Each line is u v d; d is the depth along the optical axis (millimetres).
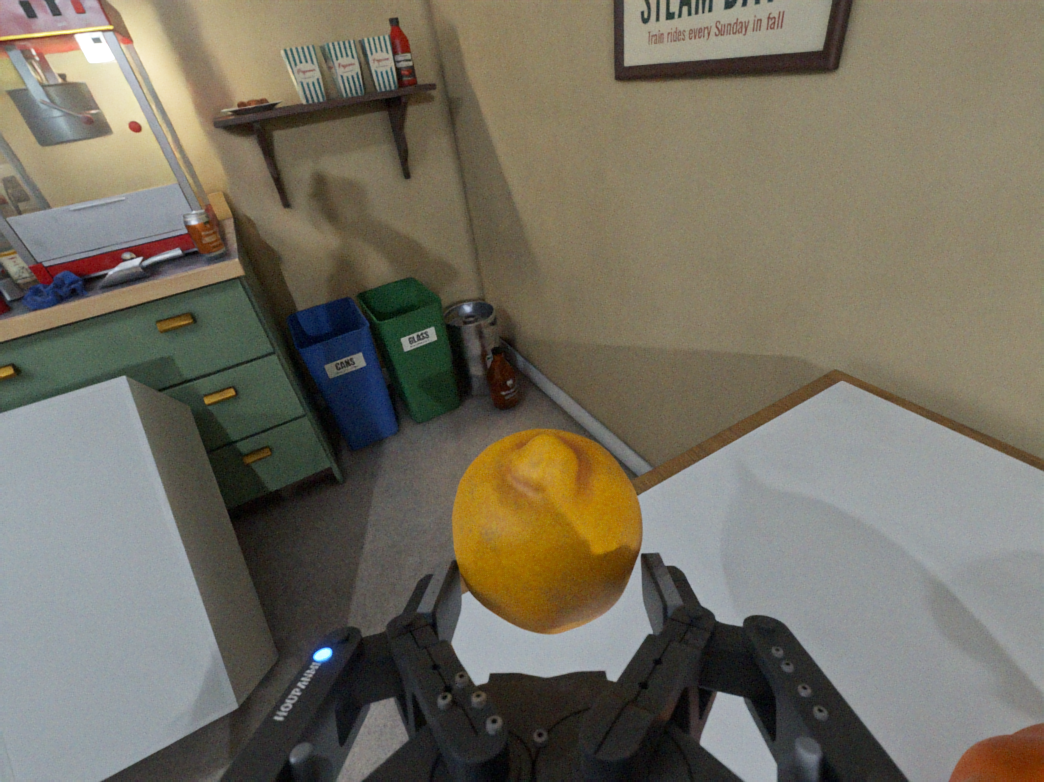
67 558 973
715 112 901
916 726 412
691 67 892
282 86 1663
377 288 2063
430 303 2007
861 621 487
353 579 1486
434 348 1937
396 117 1778
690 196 1028
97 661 946
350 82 1590
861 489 618
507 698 117
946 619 479
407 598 1409
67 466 1010
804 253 851
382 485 1808
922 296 714
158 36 1465
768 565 550
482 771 91
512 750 101
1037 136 551
